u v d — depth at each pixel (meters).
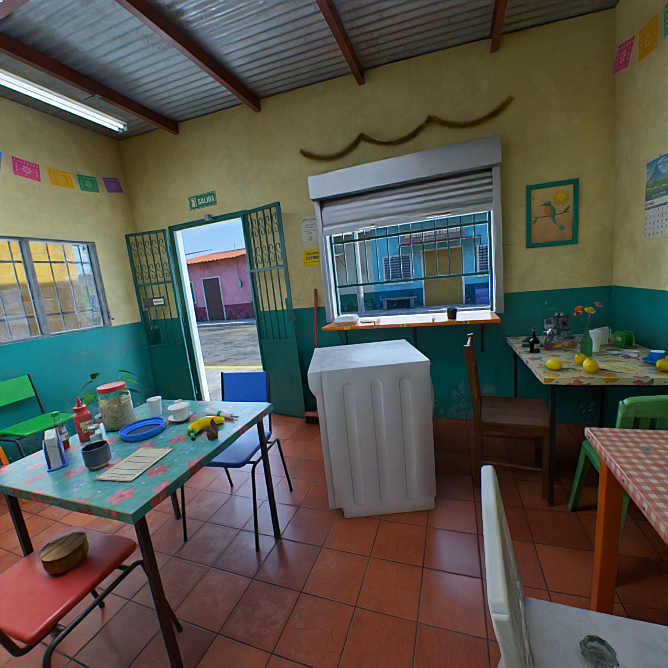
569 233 2.314
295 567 1.497
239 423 1.399
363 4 1.922
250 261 3.180
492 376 2.683
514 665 0.470
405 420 1.697
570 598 1.215
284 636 1.194
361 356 1.871
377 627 1.194
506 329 2.580
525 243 2.424
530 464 2.082
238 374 2.027
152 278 3.746
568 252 2.341
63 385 2.943
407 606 1.261
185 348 3.666
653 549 1.371
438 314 2.784
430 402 1.678
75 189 3.099
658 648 0.683
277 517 1.681
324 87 2.701
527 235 2.396
